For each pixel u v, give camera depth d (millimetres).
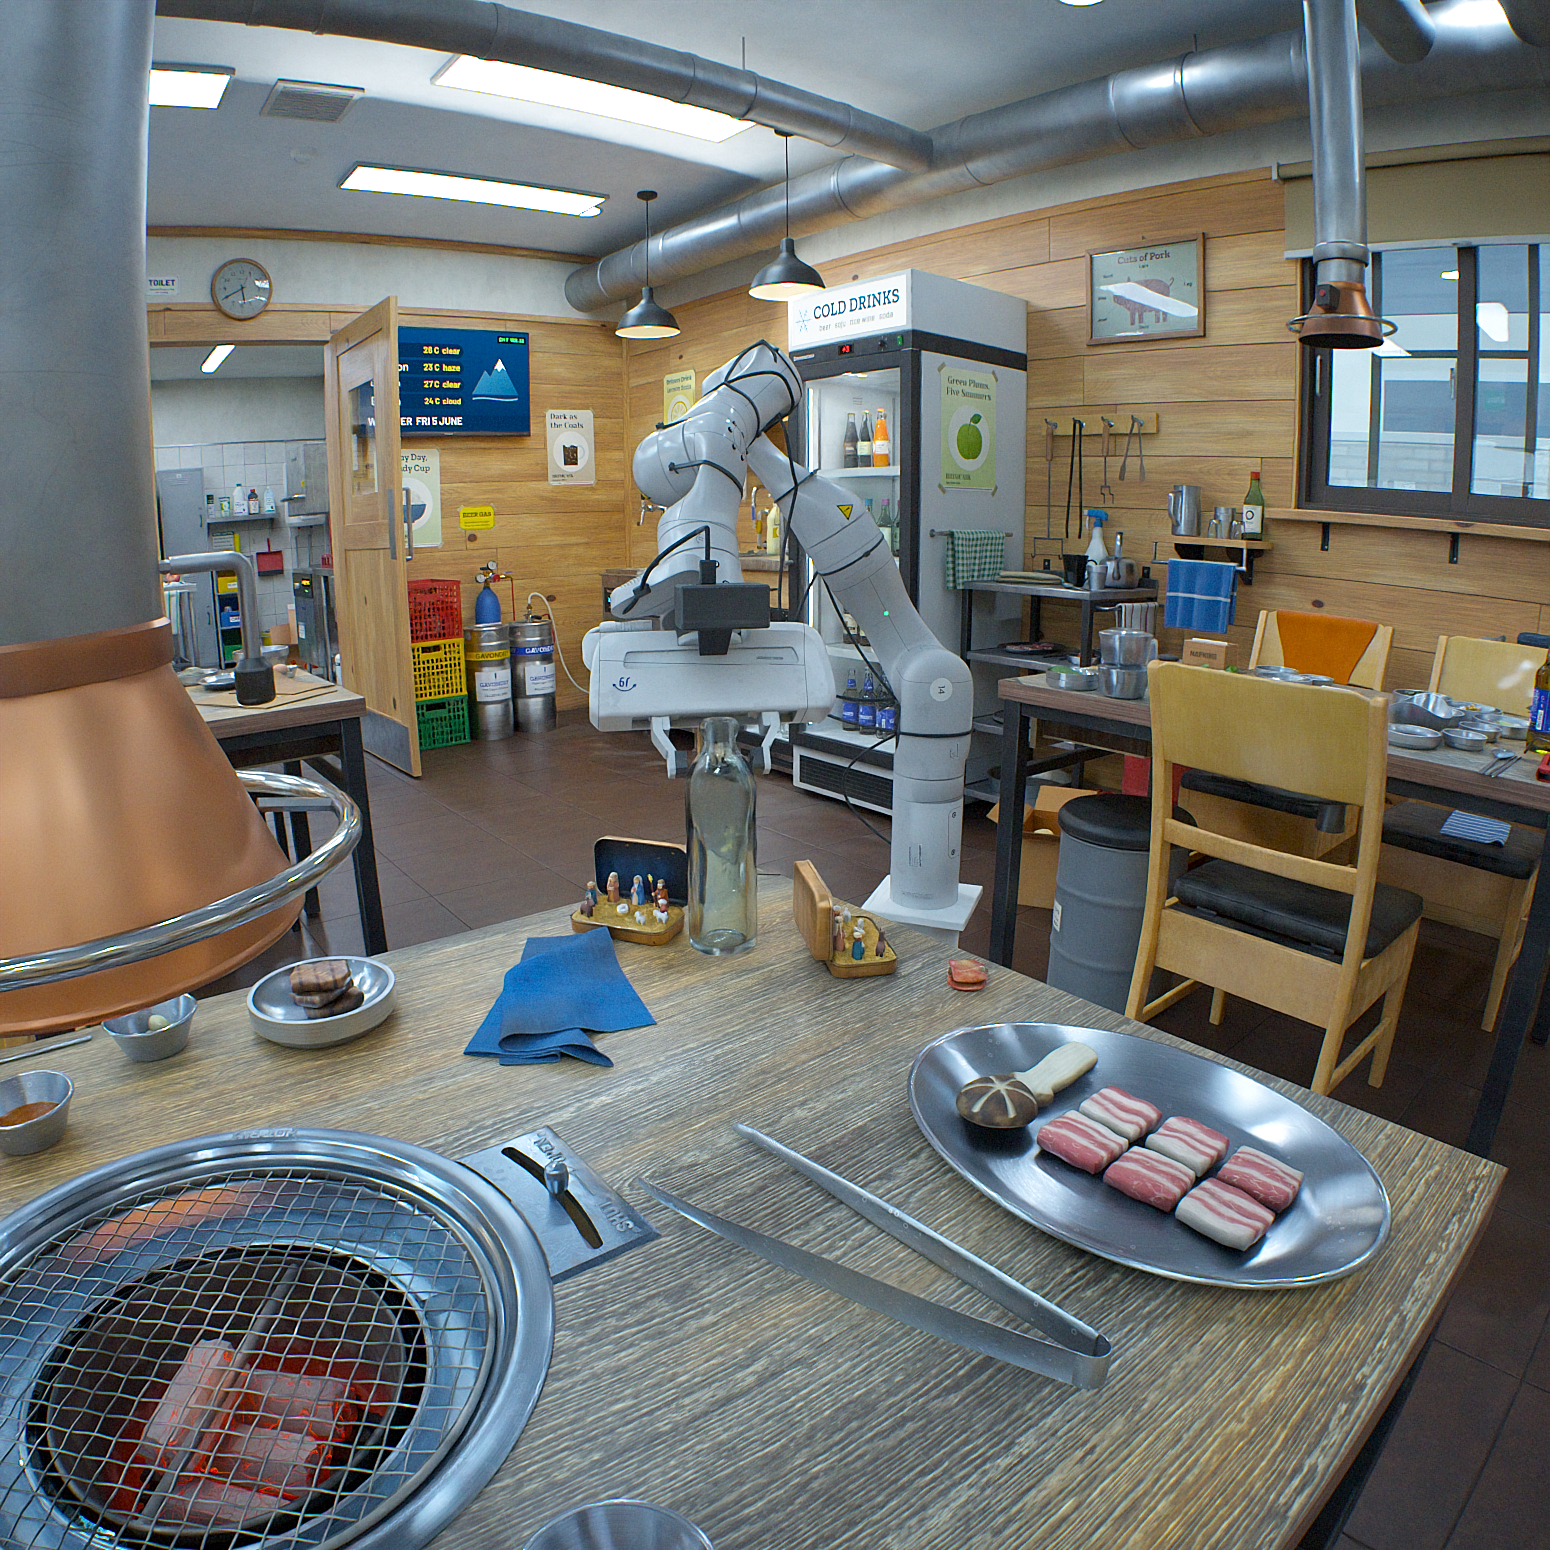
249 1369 440
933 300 3063
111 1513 313
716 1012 707
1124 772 2968
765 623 723
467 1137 552
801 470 1161
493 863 3184
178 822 300
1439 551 2436
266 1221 476
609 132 3327
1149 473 3138
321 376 8378
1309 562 2762
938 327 3102
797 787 4060
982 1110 548
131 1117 545
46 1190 466
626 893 892
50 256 241
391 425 3826
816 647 813
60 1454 339
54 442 257
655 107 3070
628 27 2487
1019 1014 695
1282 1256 431
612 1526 293
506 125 3182
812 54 2698
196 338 3984
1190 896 1790
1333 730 1362
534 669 5040
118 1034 589
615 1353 396
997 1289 416
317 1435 436
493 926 856
